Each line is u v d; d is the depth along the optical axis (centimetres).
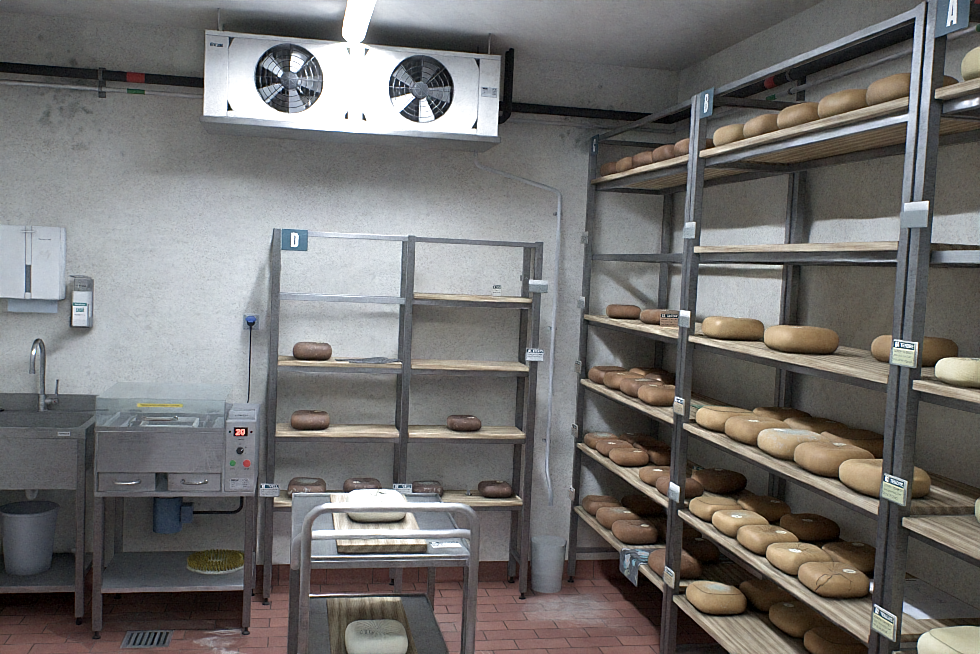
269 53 461.4
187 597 476.0
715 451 463.6
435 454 512.9
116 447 415.5
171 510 442.3
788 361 299.8
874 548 312.4
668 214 519.5
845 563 304.9
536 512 526.1
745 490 420.7
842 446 294.5
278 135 463.6
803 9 392.4
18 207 464.4
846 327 356.8
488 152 505.8
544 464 524.9
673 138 524.5
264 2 419.4
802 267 389.1
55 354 472.8
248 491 427.7
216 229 482.7
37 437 425.1
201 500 491.6
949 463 298.8
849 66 360.1
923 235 238.1
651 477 417.5
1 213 463.2
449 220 504.7
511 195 509.9
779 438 309.1
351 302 498.3
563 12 413.6
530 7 408.1
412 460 510.8
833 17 372.0
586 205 513.4
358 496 297.3
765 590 369.0
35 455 426.1
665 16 412.6
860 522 344.3
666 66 511.9
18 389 470.8
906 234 242.8
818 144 321.8
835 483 277.9
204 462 423.0
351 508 244.5
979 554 214.5
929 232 238.4
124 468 416.8
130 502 485.0
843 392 357.4
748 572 417.3
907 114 250.1
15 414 462.5
